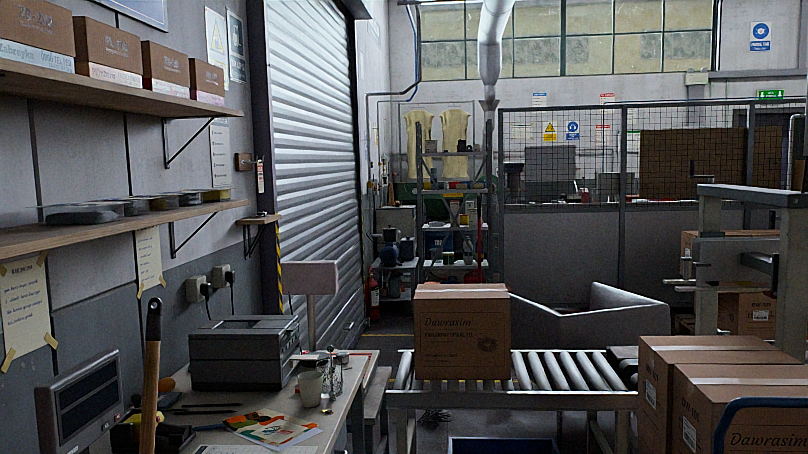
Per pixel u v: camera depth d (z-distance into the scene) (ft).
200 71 6.068
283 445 4.903
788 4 27.610
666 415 6.286
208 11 7.903
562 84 28.847
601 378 9.077
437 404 8.169
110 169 5.629
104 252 5.514
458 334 8.390
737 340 6.909
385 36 27.963
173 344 6.814
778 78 28.025
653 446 6.706
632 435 9.418
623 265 19.268
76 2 5.161
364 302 18.777
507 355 8.367
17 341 4.406
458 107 29.375
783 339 7.216
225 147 8.401
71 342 5.026
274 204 9.705
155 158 6.472
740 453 5.255
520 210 19.342
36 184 4.663
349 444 11.090
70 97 4.567
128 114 5.953
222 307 8.239
